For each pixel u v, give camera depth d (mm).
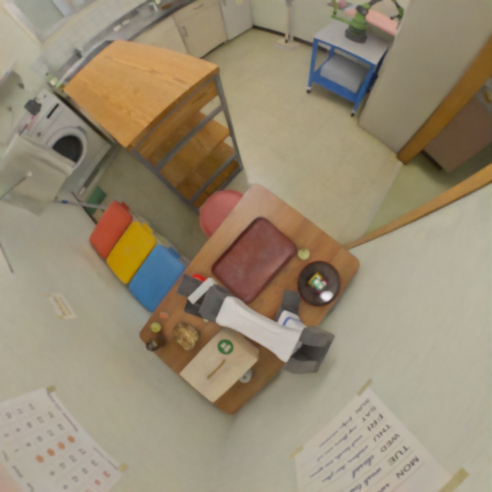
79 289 854
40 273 684
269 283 829
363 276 779
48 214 1105
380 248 787
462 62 478
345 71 1380
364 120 1523
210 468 474
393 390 260
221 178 1622
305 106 1711
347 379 409
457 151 1136
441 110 846
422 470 97
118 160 1861
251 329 437
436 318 277
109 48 886
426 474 88
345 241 1513
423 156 1517
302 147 1654
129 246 1236
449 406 139
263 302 842
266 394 763
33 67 862
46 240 893
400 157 1502
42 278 675
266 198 899
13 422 183
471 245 271
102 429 380
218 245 894
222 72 1886
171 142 1258
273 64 1836
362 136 1610
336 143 1627
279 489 247
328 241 845
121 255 1235
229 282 862
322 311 809
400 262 551
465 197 351
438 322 266
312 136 1659
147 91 736
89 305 826
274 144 1684
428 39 536
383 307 491
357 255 1044
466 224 313
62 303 679
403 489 93
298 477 247
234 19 1686
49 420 275
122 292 1173
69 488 154
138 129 703
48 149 630
